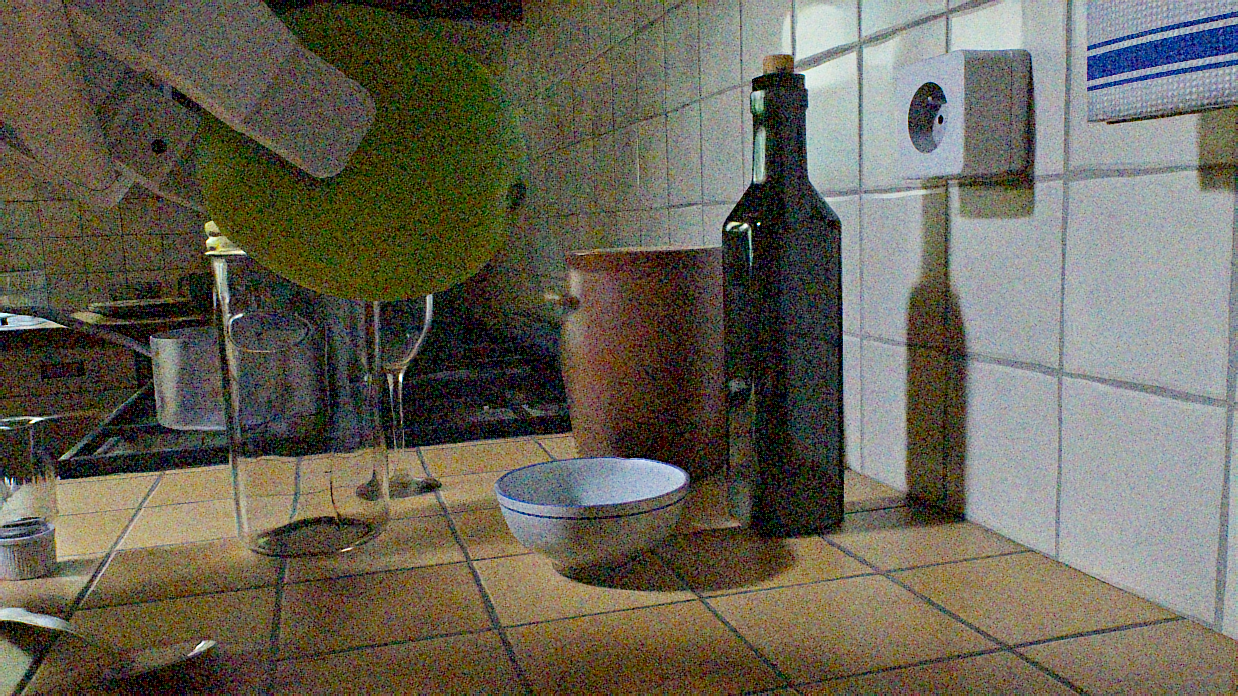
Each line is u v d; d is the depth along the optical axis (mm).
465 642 459
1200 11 368
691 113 1010
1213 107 384
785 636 454
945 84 536
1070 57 503
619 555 518
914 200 643
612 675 420
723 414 738
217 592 535
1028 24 531
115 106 242
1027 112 534
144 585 549
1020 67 529
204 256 2906
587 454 742
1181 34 376
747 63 874
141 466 839
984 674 410
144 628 489
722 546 582
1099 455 503
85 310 2786
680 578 532
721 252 728
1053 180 521
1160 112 388
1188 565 454
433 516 663
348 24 204
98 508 711
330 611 502
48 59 164
